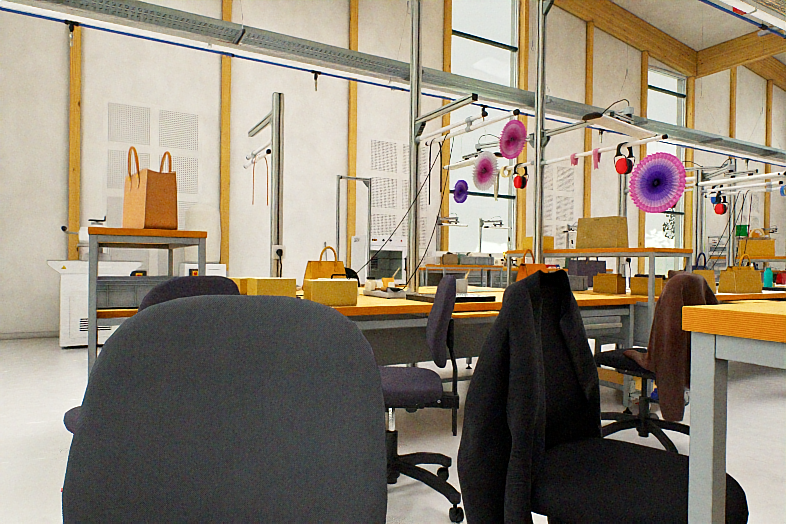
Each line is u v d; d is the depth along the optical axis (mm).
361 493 619
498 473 1170
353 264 8029
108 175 6675
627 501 1041
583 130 10898
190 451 647
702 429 857
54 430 2931
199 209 6628
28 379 4152
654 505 1028
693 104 12610
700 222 5132
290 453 643
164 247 3215
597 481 1146
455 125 3123
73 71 6383
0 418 3136
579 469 1212
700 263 5141
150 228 2168
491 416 1154
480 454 1151
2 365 4677
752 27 11330
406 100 8800
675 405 2424
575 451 1322
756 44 11431
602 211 11216
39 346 5708
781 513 2057
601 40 11131
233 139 7418
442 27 9136
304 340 669
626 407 3568
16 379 4146
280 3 7724
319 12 8023
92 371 659
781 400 3813
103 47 6618
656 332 2462
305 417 653
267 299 691
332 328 667
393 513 2014
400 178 8762
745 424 3218
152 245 3182
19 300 6226
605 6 10972
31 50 6252
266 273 7675
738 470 2487
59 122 6399
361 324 2457
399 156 8747
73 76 6383
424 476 2041
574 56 10740
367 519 616
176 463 643
